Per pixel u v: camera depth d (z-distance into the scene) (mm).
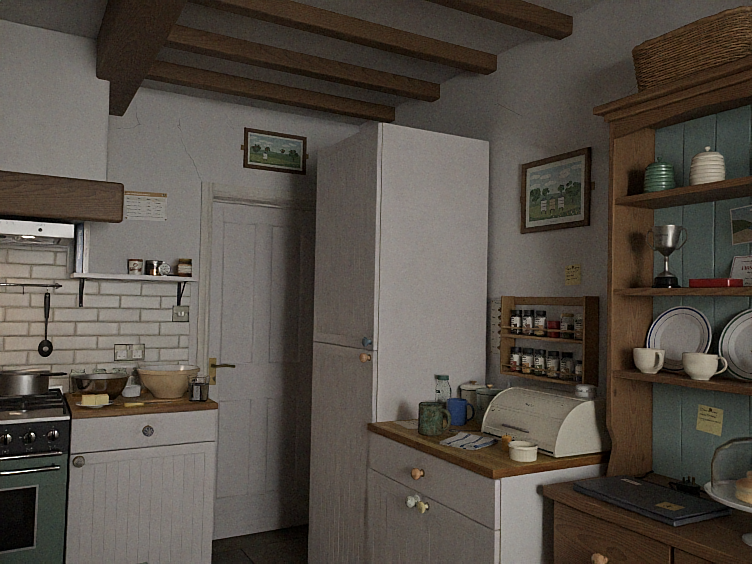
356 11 2417
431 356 2640
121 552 2713
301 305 3926
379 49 2771
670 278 1837
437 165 2668
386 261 2541
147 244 3342
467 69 2800
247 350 3770
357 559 2570
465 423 2482
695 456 1912
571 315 2335
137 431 2748
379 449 2421
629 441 1994
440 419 2264
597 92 2311
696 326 1906
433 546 2091
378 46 2569
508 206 2711
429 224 2644
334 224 2862
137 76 2690
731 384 1657
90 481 2658
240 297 3753
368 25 2498
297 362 3909
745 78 1615
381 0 2325
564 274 2419
